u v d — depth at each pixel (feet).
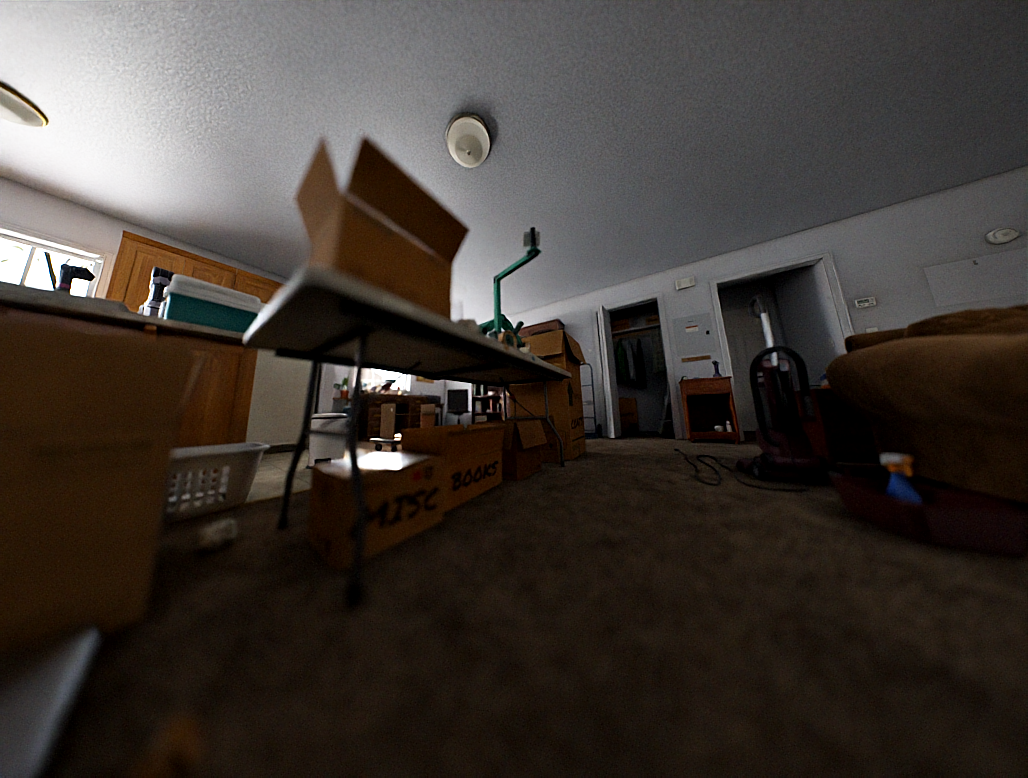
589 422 11.970
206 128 4.953
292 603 1.640
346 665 1.227
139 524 1.518
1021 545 1.823
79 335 1.385
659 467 5.240
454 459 3.403
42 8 3.368
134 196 6.430
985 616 1.363
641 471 4.953
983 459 2.505
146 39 3.713
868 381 3.384
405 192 1.986
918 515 2.085
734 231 8.326
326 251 1.802
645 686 1.103
